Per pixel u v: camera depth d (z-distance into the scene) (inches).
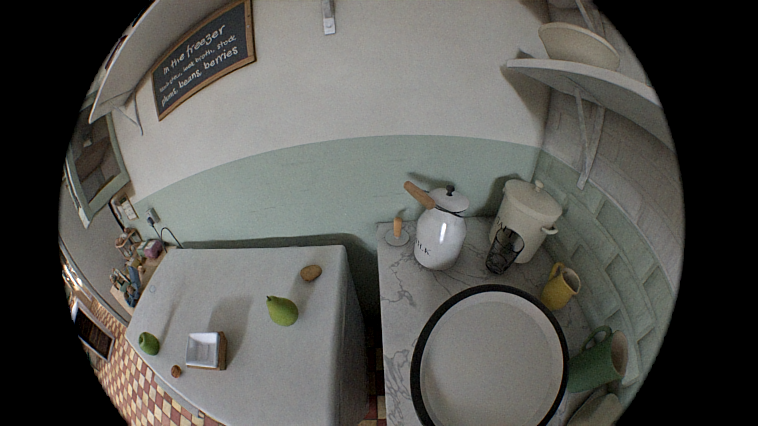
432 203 11.67
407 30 9.97
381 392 30.83
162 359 7.68
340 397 11.08
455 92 13.63
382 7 8.42
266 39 9.38
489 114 14.67
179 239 25.19
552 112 12.30
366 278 31.86
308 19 8.78
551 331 8.12
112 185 9.42
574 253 12.29
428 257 16.58
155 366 6.46
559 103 10.66
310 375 10.63
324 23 9.19
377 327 43.93
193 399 6.13
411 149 17.64
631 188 4.21
